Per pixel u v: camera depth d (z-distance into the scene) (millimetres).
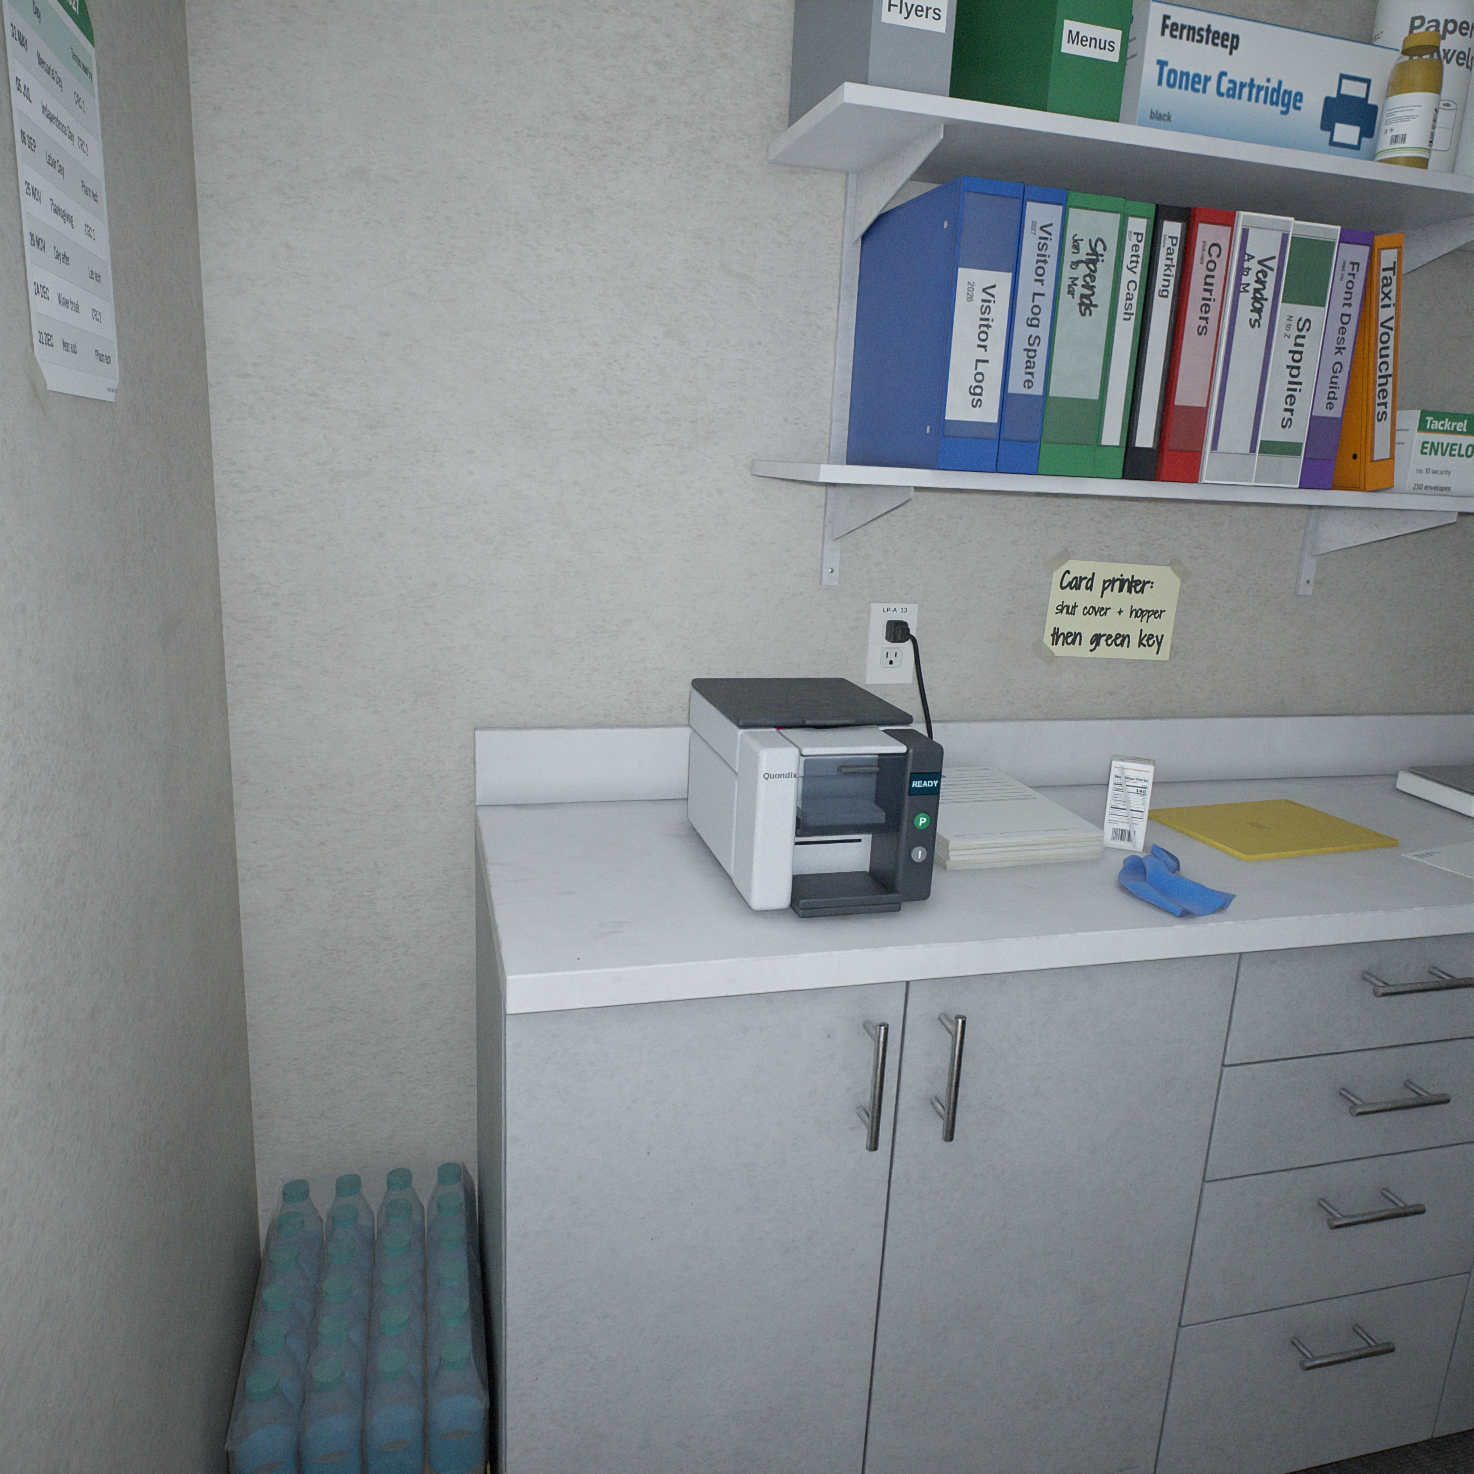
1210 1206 1343
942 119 1178
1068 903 1241
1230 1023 1284
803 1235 1191
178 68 1158
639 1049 1085
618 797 1519
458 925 1529
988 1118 1220
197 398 1226
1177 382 1297
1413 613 1842
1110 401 1292
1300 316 1324
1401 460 1589
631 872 1266
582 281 1374
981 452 1250
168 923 1034
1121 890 1289
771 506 1507
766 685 1362
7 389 648
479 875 1405
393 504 1377
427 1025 1552
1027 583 1638
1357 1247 1430
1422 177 1337
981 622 1633
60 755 731
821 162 1373
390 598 1403
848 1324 1236
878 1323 1249
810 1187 1178
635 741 1506
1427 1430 1560
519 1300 1116
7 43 654
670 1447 1211
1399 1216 1372
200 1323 1143
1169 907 1223
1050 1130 1247
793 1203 1177
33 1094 667
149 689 978
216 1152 1249
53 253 732
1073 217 1220
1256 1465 1480
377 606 1401
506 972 1012
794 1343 1222
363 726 1432
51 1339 691
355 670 1412
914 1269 1243
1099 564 1661
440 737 1461
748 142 1387
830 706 1264
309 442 1335
